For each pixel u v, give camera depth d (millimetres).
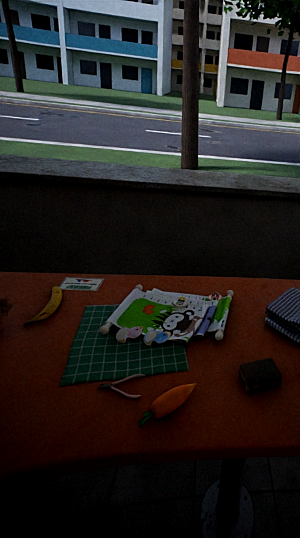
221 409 793
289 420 785
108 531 1217
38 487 1313
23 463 672
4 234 2012
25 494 1301
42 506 1272
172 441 714
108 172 2016
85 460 679
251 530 1232
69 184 1957
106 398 791
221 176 2215
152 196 2032
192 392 827
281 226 2192
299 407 820
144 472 1349
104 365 875
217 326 1024
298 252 2268
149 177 2010
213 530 1219
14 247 2044
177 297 1150
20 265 2084
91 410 761
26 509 1271
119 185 1909
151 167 2239
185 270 2219
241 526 1233
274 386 862
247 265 2259
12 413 750
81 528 1225
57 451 686
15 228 2007
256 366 882
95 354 906
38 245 2055
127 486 1309
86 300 1113
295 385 879
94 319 1030
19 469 666
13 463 673
